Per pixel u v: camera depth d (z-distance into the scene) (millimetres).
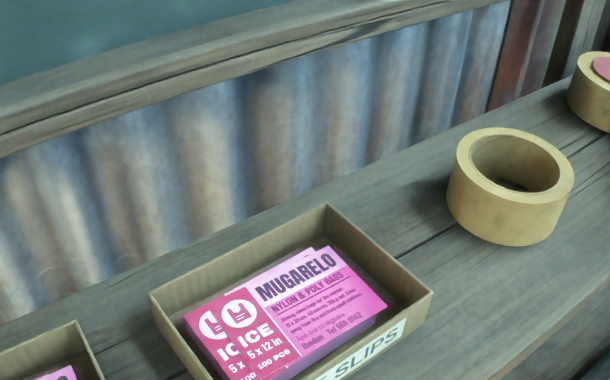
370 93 605
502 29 667
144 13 293
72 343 342
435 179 499
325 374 320
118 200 494
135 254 541
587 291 401
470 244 439
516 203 407
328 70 555
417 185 492
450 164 516
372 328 374
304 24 298
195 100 479
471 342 368
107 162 465
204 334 347
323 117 591
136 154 464
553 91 627
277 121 546
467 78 707
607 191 491
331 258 398
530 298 397
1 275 443
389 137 666
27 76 272
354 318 359
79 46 282
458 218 454
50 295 505
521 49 721
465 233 448
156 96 270
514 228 423
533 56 773
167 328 343
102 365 349
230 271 393
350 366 338
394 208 469
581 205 476
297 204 471
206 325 353
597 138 559
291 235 415
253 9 332
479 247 436
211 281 385
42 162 414
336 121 600
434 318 384
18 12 252
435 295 400
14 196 428
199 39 302
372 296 372
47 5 259
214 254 426
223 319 356
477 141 462
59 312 379
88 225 475
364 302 369
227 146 518
